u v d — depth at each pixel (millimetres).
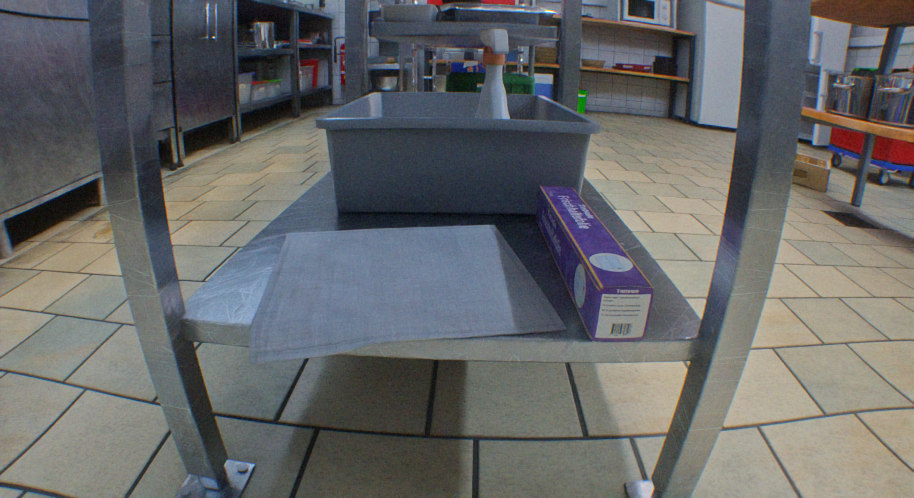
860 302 923
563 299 477
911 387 624
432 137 669
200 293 472
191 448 456
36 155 1158
